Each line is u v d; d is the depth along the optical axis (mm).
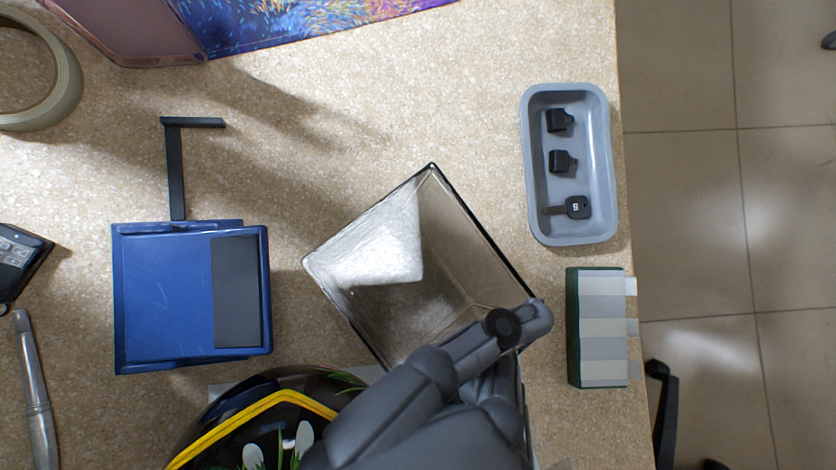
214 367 388
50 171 374
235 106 402
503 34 455
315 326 405
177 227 352
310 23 418
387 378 121
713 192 1402
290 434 262
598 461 450
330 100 418
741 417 1375
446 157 437
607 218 451
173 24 351
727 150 1418
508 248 444
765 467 1379
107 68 385
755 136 1439
